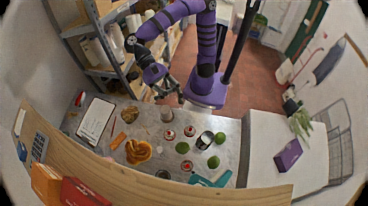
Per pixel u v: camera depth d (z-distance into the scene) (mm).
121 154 580
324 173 434
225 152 598
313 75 1305
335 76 788
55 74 549
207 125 673
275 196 162
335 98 796
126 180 189
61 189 118
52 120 560
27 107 249
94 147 537
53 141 206
